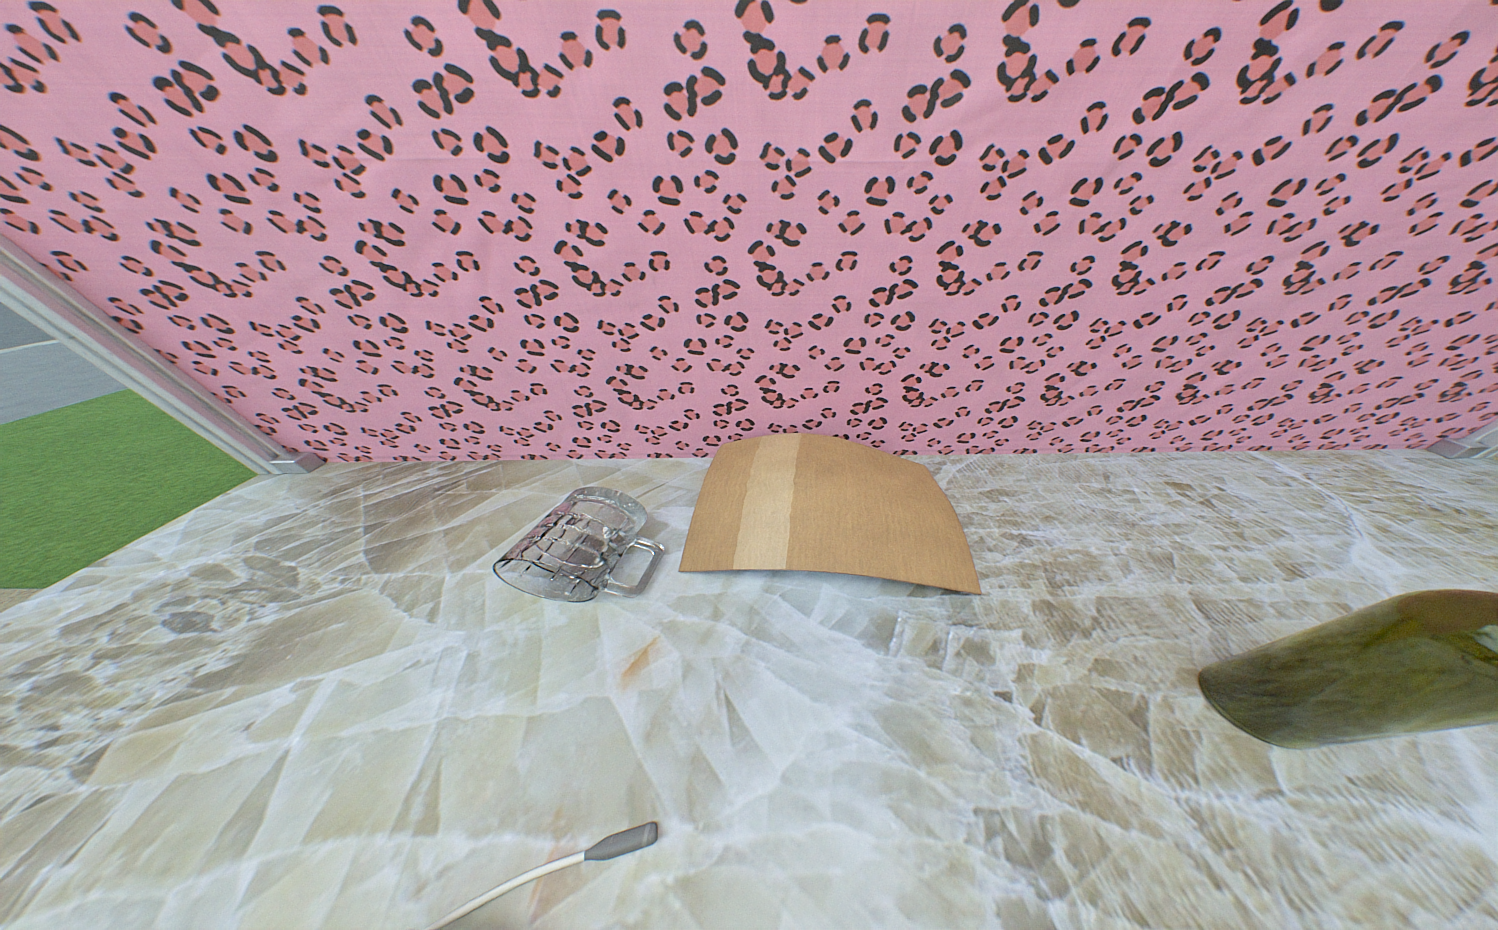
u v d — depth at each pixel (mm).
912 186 313
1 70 254
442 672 291
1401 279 379
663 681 286
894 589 355
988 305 388
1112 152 300
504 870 205
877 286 371
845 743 254
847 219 329
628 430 498
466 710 270
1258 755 249
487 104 272
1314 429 528
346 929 188
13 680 286
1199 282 376
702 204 319
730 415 484
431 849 212
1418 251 360
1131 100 278
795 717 266
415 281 357
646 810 225
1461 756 249
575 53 255
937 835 217
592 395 456
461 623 325
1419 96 281
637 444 516
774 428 502
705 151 293
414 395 450
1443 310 404
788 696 278
